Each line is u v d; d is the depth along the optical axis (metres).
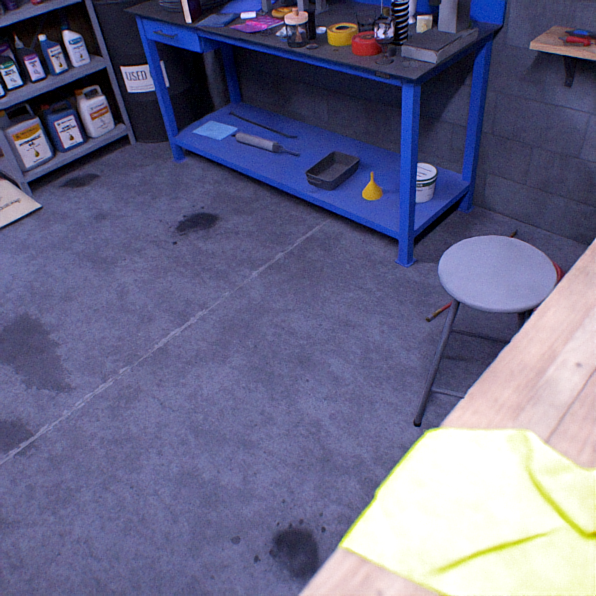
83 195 3.392
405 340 2.301
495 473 0.877
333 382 2.178
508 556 0.787
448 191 2.758
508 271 1.632
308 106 3.386
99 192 3.400
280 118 3.523
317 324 2.415
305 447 1.979
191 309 2.559
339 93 3.160
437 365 1.811
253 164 3.132
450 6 2.117
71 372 2.344
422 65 2.085
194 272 2.752
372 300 2.492
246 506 1.839
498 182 2.768
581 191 2.500
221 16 2.734
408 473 0.887
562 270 2.473
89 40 3.729
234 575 1.682
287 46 2.365
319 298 2.533
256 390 2.185
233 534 1.774
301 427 2.042
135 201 3.286
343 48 2.287
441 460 0.900
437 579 0.772
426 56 2.089
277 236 2.905
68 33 3.304
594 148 2.358
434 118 2.819
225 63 3.580
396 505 0.852
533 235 2.717
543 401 0.970
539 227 2.749
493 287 1.589
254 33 2.526
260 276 2.684
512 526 0.814
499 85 2.491
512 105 2.501
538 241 2.680
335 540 1.730
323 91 3.235
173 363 2.328
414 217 2.499
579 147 2.399
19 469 2.023
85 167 3.650
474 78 2.474
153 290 2.682
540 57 2.305
